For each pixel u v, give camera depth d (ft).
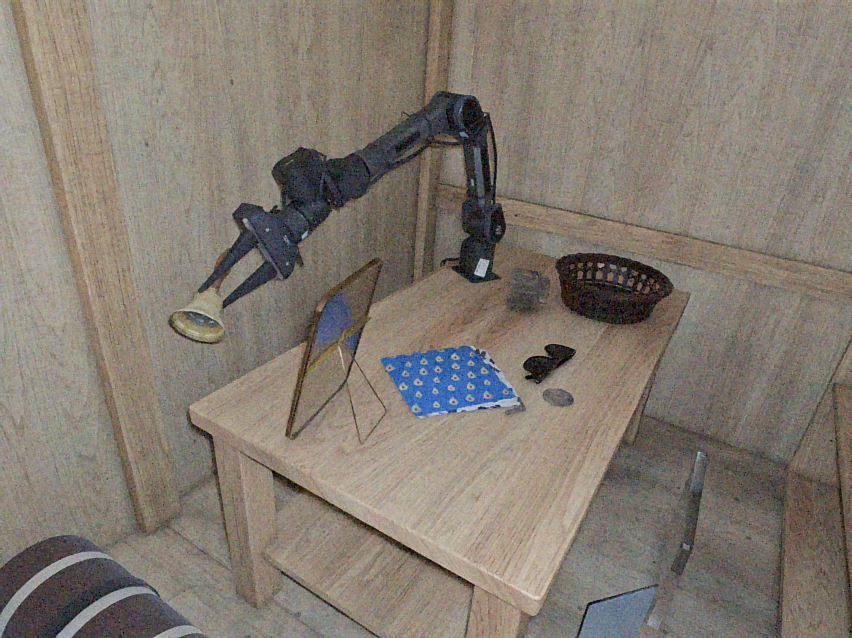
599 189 4.705
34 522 3.021
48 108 2.376
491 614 2.080
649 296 3.556
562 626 3.254
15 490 2.876
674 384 4.988
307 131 3.908
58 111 2.413
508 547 2.006
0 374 2.644
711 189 4.253
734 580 3.626
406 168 5.130
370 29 4.141
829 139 3.753
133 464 3.339
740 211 4.202
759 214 4.142
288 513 3.288
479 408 2.742
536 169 4.932
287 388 2.795
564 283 3.862
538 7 4.425
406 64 4.650
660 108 4.233
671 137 4.267
